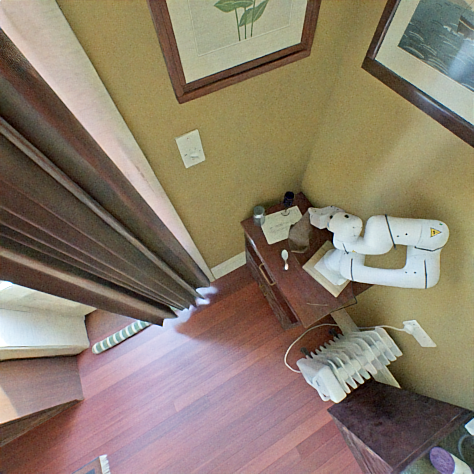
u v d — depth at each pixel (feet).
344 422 3.936
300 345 5.312
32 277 2.105
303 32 1.835
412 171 2.179
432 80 1.690
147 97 1.707
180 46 1.517
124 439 4.688
